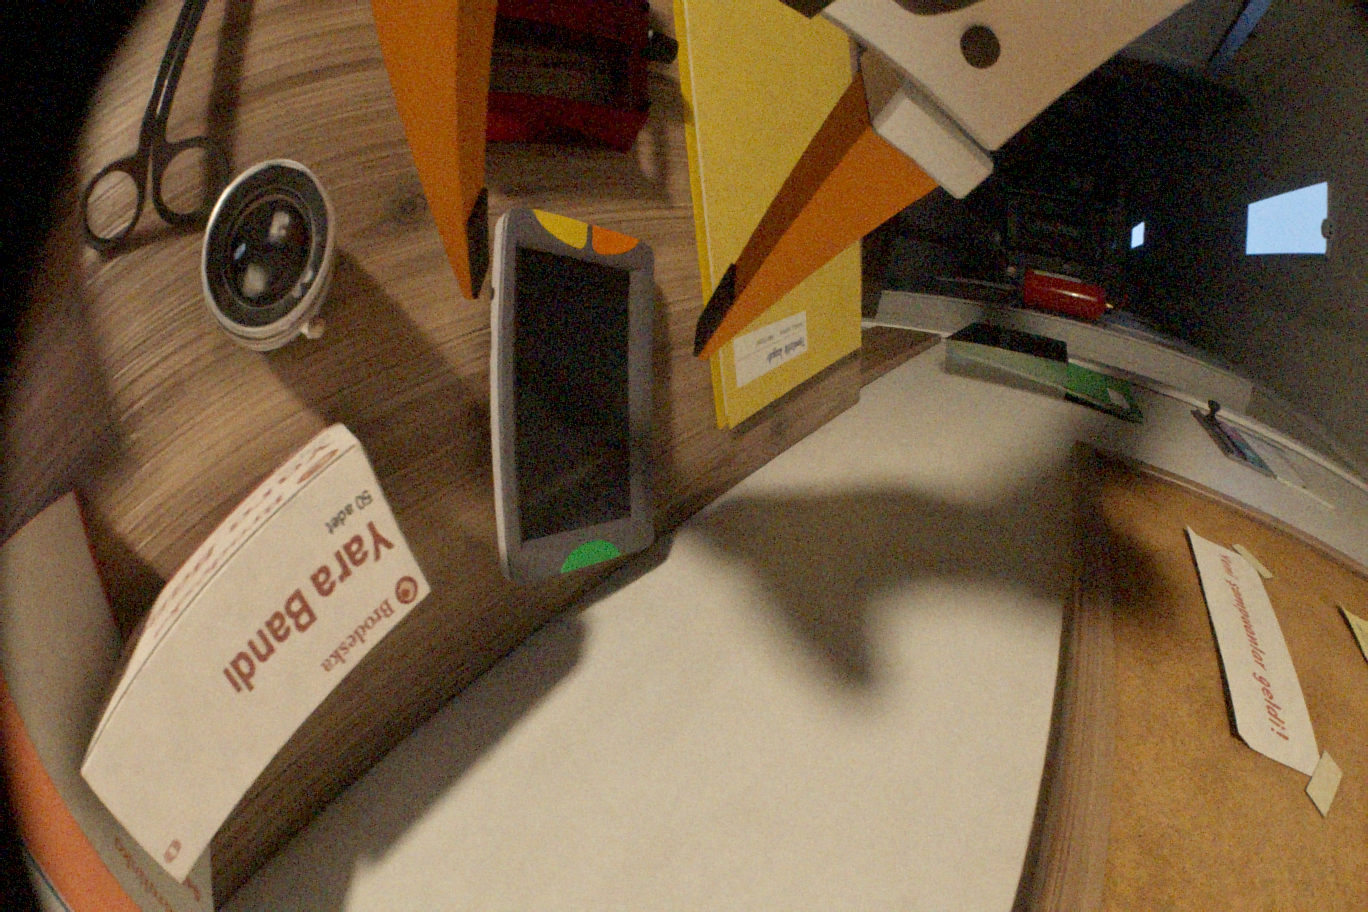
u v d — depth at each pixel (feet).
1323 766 0.300
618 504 0.742
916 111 0.208
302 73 0.192
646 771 0.543
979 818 0.459
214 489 0.269
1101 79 15.856
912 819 0.471
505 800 0.501
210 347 0.226
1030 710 0.566
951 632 0.704
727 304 0.432
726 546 0.941
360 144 0.304
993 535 0.921
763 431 1.202
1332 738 0.323
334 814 0.439
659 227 0.747
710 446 1.037
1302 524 0.890
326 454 0.270
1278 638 0.517
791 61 0.841
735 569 0.876
